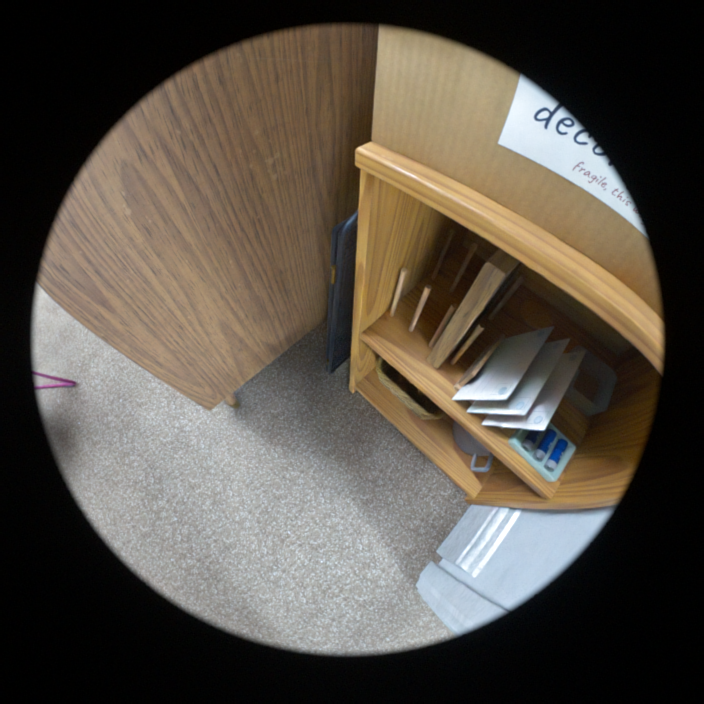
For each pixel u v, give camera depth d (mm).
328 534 569
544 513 382
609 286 140
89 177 186
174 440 658
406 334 452
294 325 596
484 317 471
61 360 756
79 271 229
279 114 276
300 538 563
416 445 616
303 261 479
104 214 217
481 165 163
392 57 150
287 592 509
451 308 349
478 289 269
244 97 238
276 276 453
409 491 613
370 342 446
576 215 140
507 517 448
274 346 592
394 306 444
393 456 651
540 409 309
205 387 504
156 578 498
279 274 455
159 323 342
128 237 248
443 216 385
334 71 280
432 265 500
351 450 657
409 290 496
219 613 476
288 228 403
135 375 740
